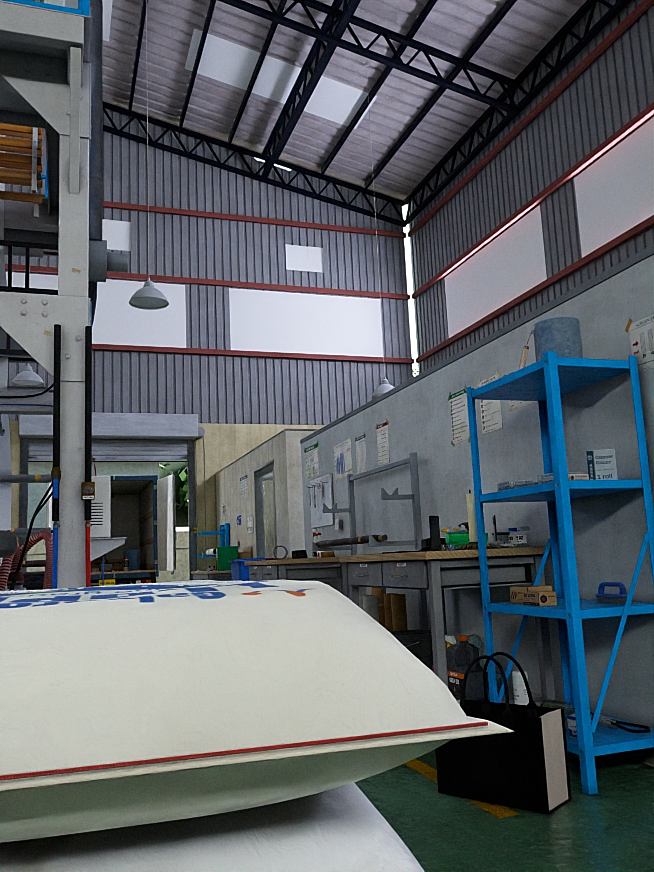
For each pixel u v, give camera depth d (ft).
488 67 37.961
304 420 46.076
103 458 41.352
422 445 16.293
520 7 34.078
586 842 7.452
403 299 49.470
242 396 45.111
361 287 48.785
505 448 13.228
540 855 7.186
